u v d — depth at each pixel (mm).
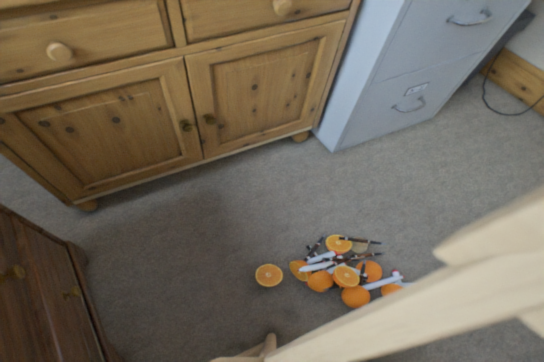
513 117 1359
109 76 619
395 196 1115
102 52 572
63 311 640
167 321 863
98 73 606
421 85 1034
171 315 872
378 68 853
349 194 1111
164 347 829
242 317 878
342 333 201
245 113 900
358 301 876
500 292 108
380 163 1191
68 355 571
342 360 215
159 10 553
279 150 1202
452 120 1332
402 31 760
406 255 999
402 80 959
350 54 882
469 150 1247
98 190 916
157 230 1004
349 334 193
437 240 1032
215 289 915
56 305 625
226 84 775
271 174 1141
